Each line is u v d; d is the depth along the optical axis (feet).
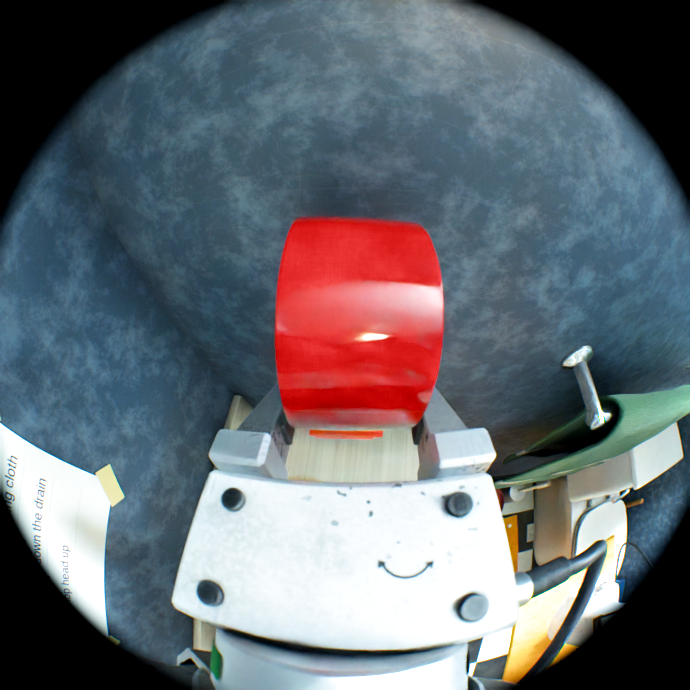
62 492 0.215
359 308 0.182
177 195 0.352
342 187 0.355
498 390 0.847
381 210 0.384
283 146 0.294
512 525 2.706
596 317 0.466
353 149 0.297
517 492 2.692
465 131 0.239
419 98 0.210
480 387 0.839
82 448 0.321
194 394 0.831
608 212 0.240
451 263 0.453
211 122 0.240
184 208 0.379
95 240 0.341
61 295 0.272
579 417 0.662
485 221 0.362
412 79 0.185
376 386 0.199
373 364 0.191
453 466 0.188
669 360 0.487
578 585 0.609
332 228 0.204
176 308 0.645
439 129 0.247
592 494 1.430
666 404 0.368
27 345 0.184
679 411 0.350
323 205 0.386
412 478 1.066
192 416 0.811
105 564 0.245
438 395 0.275
